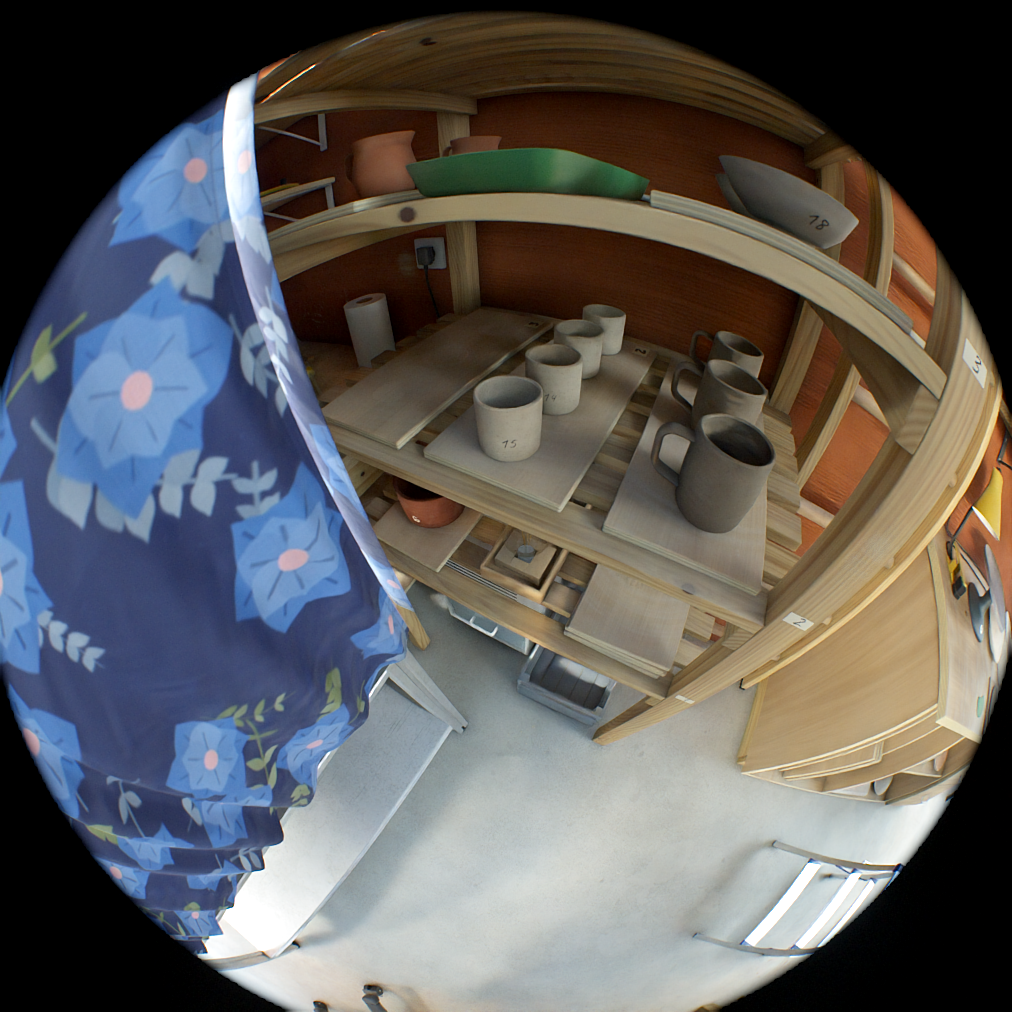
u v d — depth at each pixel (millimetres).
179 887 100
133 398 88
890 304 74
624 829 828
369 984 381
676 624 528
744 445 308
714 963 339
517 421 349
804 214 89
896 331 73
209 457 139
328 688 284
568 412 440
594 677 1137
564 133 340
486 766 985
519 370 512
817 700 630
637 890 680
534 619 599
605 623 538
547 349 430
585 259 545
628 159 342
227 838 176
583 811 880
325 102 149
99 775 72
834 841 543
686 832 785
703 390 368
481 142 292
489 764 989
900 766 341
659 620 535
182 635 137
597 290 585
